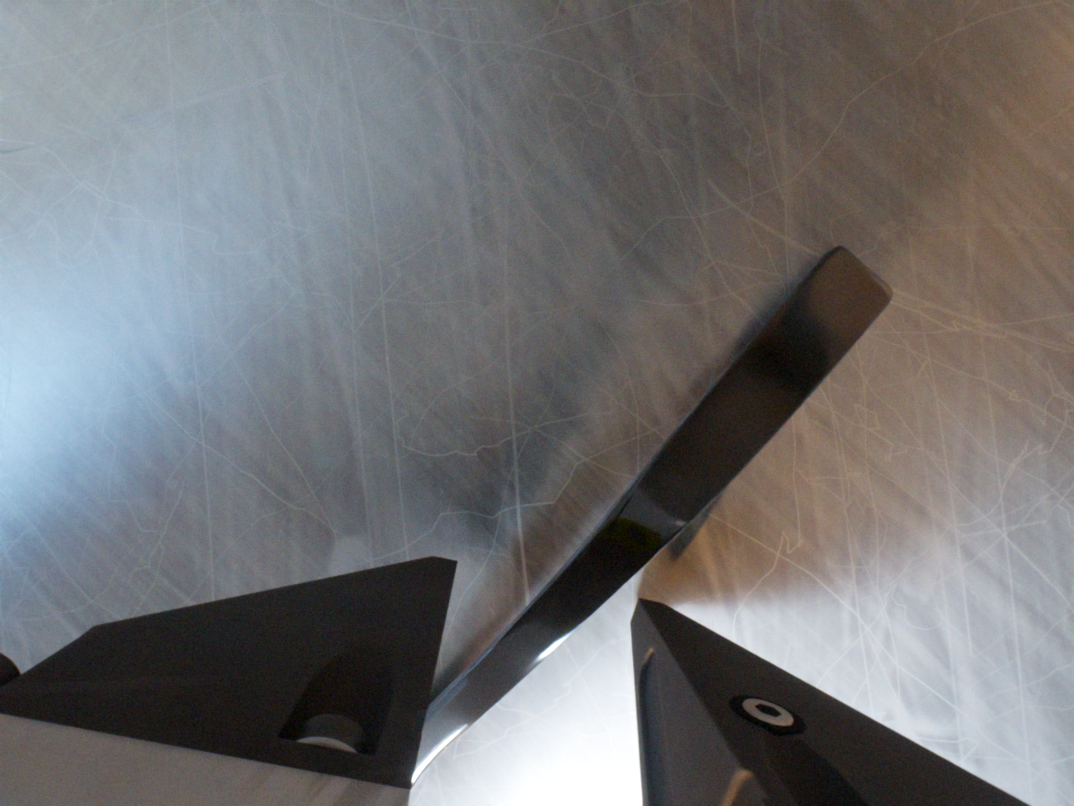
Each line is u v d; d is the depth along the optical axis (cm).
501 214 12.1
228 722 5.6
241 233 12.8
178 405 13.2
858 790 6.8
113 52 12.9
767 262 11.6
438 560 11.4
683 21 11.5
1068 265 11.0
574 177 11.9
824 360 10.5
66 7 13.0
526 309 12.2
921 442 11.4
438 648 8.0
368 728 6.6
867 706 11.8
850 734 8.1
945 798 7.0
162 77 12.8
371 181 12.4
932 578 11.6
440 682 12.9
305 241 12.7
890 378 11.4
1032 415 11.2
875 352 11.4
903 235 11.3
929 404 11.4
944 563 11.5
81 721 5.2
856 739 8.0
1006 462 11.3
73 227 13.3
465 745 12.9
